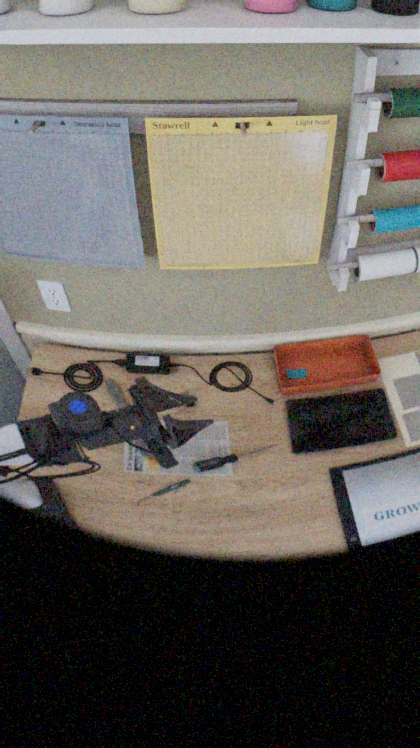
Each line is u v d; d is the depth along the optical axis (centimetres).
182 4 64.8
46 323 100.1
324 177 86.0
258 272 98.2
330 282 101.6
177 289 98.0
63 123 77.9
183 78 82.3
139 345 100.7
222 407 86.4
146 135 80.0
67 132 78.5
